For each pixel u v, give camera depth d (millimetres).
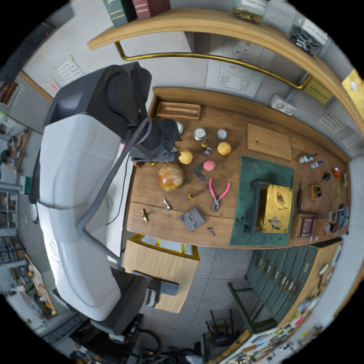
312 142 451
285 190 336
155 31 85
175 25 75
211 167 432
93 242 67
